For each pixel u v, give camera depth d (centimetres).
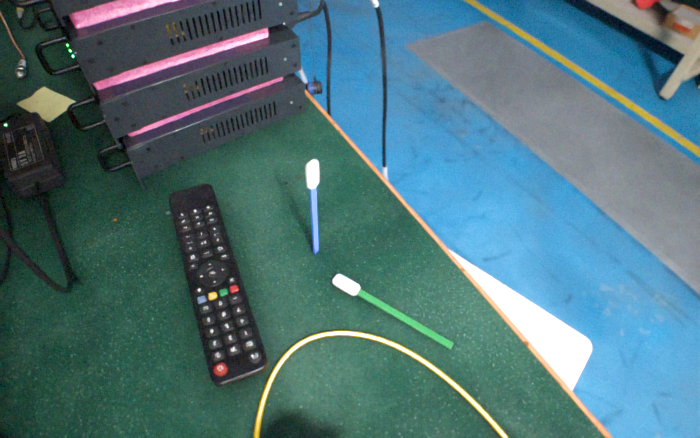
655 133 167.7
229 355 36.1
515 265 128.4
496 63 193.2
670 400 104.8
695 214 142.0
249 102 52.8
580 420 35.5
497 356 38.8
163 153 50.5
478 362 38.4
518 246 132.6
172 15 40.7
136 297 41.4
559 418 35.6
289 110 57.3
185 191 46.9
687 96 184.1
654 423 101.4
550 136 163.7
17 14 74.4
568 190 147.4
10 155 48.2
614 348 113.0
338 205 49.0
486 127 166.2
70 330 39.2
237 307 38.5
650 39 213.3
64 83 62.0
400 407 35.9
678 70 171.2
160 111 46.5
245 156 53.4
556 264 128.9
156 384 36.5
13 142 49.5
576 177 150.8
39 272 30.7
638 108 177.2
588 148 160.4
